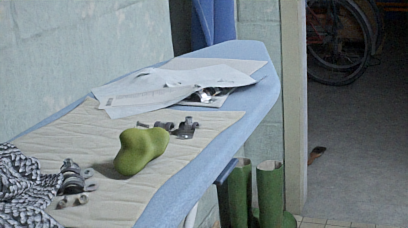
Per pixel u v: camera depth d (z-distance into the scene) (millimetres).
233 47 1323
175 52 1575
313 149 2823
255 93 979
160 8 1465
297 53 2005
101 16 1191
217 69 1137
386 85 3771
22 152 790
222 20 1541
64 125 885
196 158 736
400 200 2281
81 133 848
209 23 1494
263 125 2165
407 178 2462
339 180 2504
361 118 3214
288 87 2065
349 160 2694
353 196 2353
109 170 714
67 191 664
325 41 3680
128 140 708
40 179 695
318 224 2166
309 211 2265
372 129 3044
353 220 2167
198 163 721
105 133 841
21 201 632
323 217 2210
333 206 2286
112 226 578
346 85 3827
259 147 2206
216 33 1550
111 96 1007
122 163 694
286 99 2085
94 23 1168
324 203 2316
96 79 1193
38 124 905
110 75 1248
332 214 2226
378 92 3640
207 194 1887
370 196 2339
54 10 1032
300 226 2164
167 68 1170
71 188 671
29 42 971
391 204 2258
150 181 674
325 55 4539
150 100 969
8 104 929
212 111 897
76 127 874
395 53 4582
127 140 708
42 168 733
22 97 963
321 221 2185
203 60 1213
